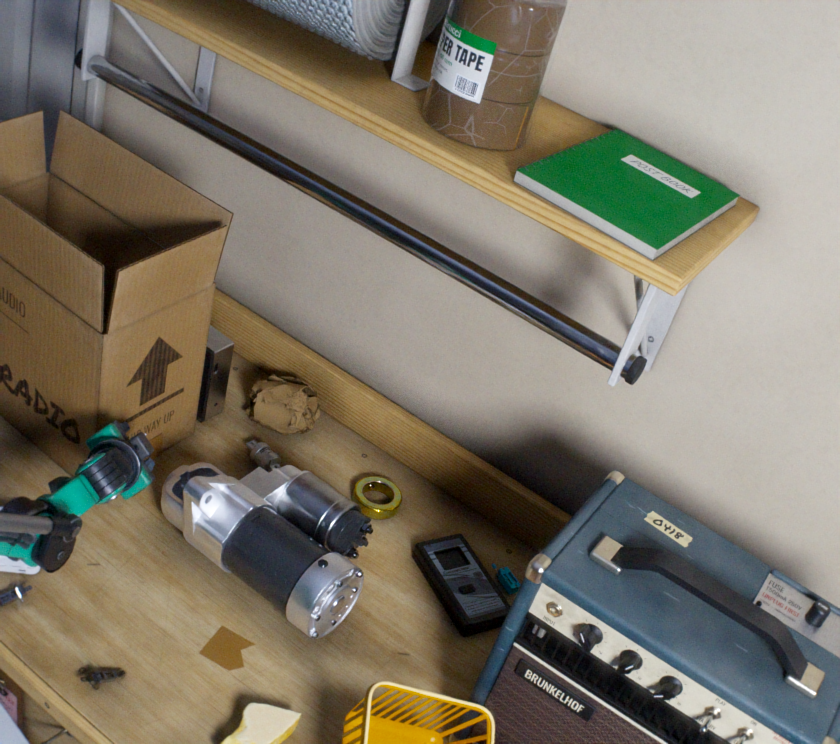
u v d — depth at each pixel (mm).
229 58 1060
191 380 1305
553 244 1217
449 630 1229
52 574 1139
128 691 1050
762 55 998
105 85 1519
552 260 1226
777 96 1006
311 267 1438
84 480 997
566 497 1355
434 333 1366
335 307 1443
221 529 1156
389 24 1033
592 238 918
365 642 1183
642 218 931
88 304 1097
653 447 1252
